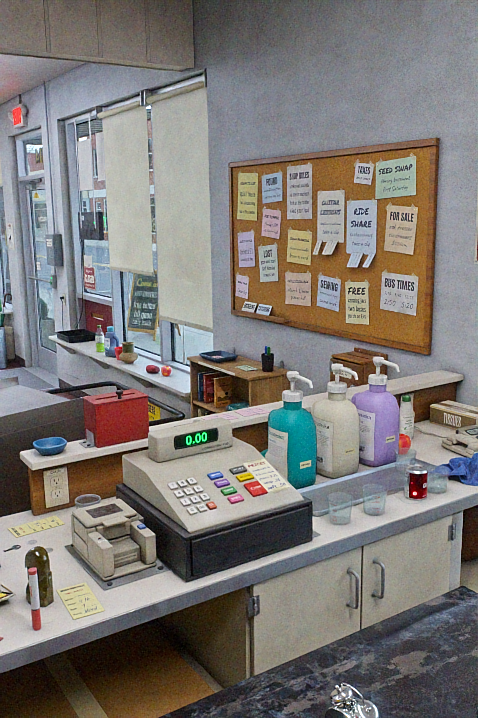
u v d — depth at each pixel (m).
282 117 3.745
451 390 2.968
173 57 4.336
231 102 4.124
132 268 5.669
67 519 2.033
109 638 2.070
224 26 4.088
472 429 2.597
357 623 1.984
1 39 3.791
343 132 3.371
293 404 2.185
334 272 3.528
